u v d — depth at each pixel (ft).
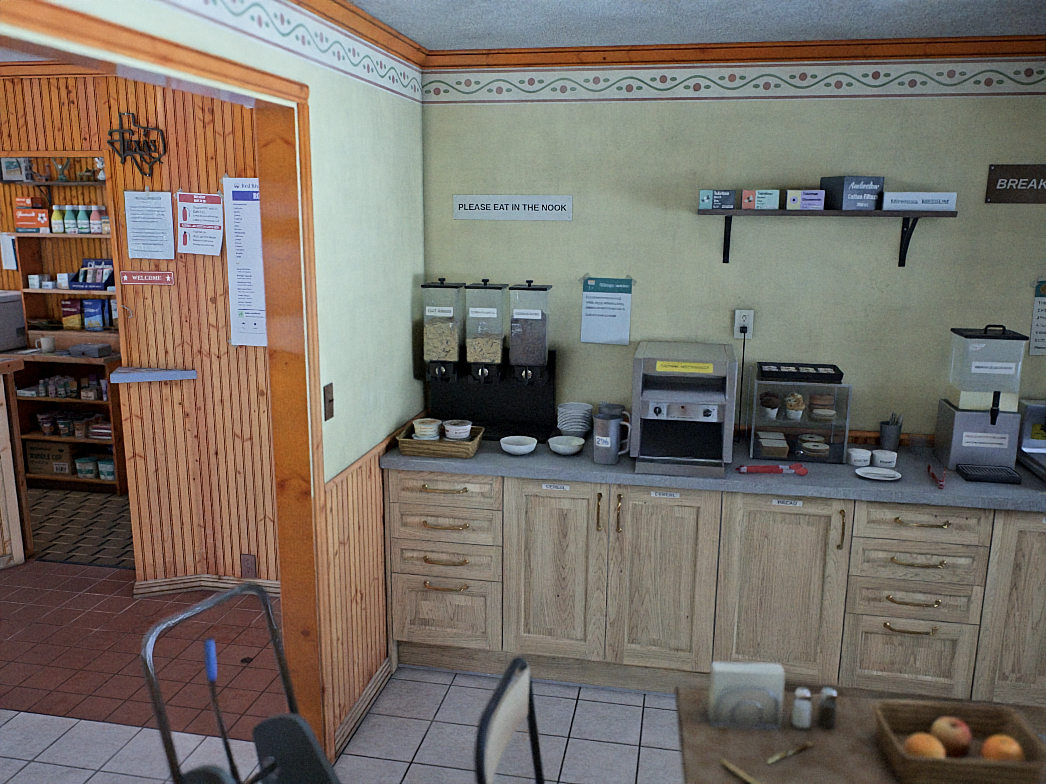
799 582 10.189
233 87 6.981
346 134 9.282
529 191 11.737
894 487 9.760
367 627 10.665
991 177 10.633
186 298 13.029
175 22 6.170
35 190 18.732
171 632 12.560
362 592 10.434
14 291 18.994
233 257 12.739
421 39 10.712
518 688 6.469
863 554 9.994
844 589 10.101
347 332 9.577
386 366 10.882
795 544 10.105
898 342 11.238
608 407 11.287
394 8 9.049
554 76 11.369
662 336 11.798
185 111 12.437
